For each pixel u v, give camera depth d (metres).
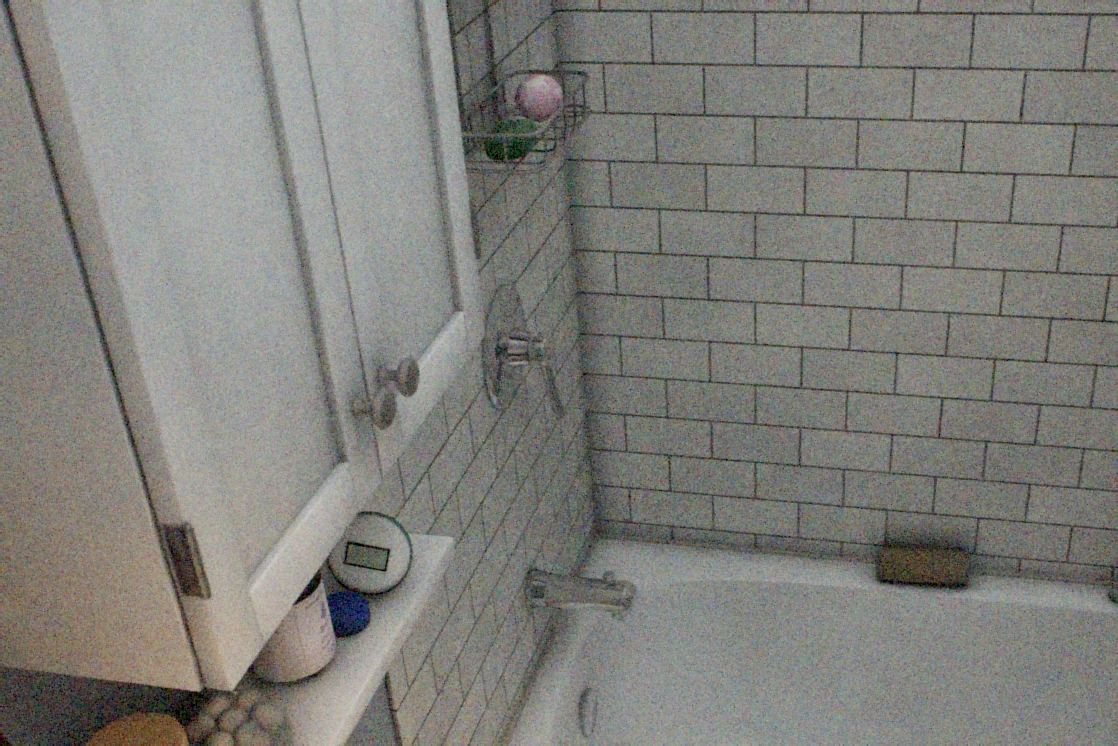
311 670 1.214
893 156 2.048
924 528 2.391
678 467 2.441
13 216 0.696
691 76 2.053
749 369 2.300
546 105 1.779
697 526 2.501
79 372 0.742
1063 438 2.235
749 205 2.143
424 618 1.740
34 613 0.857
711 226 2.177
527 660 2.199
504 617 2.062
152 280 0.734
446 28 1.101
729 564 2.468
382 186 1.025
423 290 1.121
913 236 2.108
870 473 2.356
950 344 2.191
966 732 2.482
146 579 0.817
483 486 1.916
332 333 0.949
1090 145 1.973
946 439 2.286
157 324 0.742
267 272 0.868
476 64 1.747
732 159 2.109
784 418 2.336
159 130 0.740
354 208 0.966
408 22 1.045
